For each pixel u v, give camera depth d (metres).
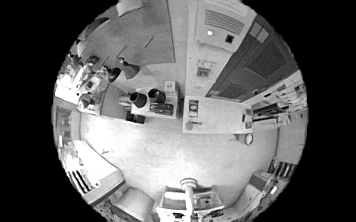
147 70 0.659
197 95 0.854
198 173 1.273
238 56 0.232
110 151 1.401
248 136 1.121
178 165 1.330
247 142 1.100
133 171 1.309
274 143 1.132
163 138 1.440
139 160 1.366
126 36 0.210
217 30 0.114
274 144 1.123
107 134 1.498
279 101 0.510
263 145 1.220
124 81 0.822
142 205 0.671
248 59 0.214
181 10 0.102
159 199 1.118
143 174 1.297
